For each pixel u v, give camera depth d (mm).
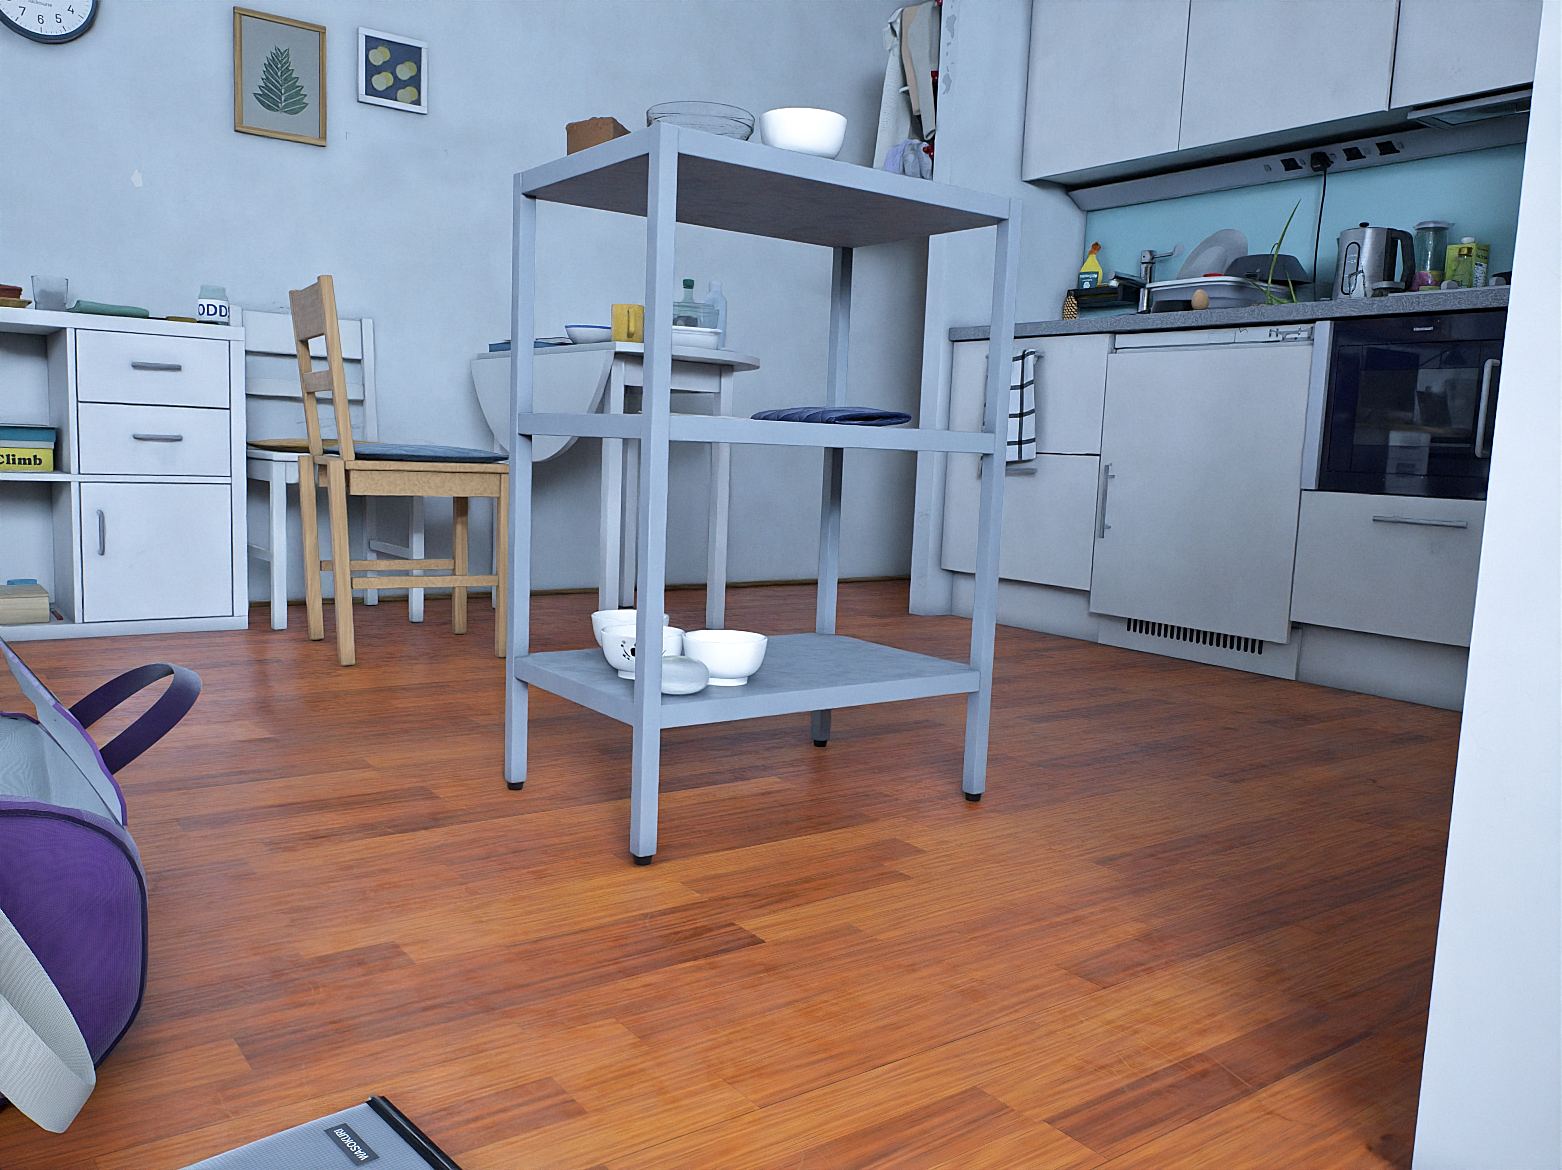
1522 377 818
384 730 2149
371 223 3592
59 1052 639
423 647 2985
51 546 3201
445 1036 1072
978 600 1828
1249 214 3648
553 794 1808
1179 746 2276
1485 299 2564
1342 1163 933
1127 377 3318
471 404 3837
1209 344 3141
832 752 2124
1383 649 2847
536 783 1861
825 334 4614
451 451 2793
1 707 2201
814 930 1340
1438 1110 882
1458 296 2607
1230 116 3320
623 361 3056
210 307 3053
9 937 644
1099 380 3394
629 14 3988
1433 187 3221
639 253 4116
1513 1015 839
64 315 2823
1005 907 1432
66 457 2922
